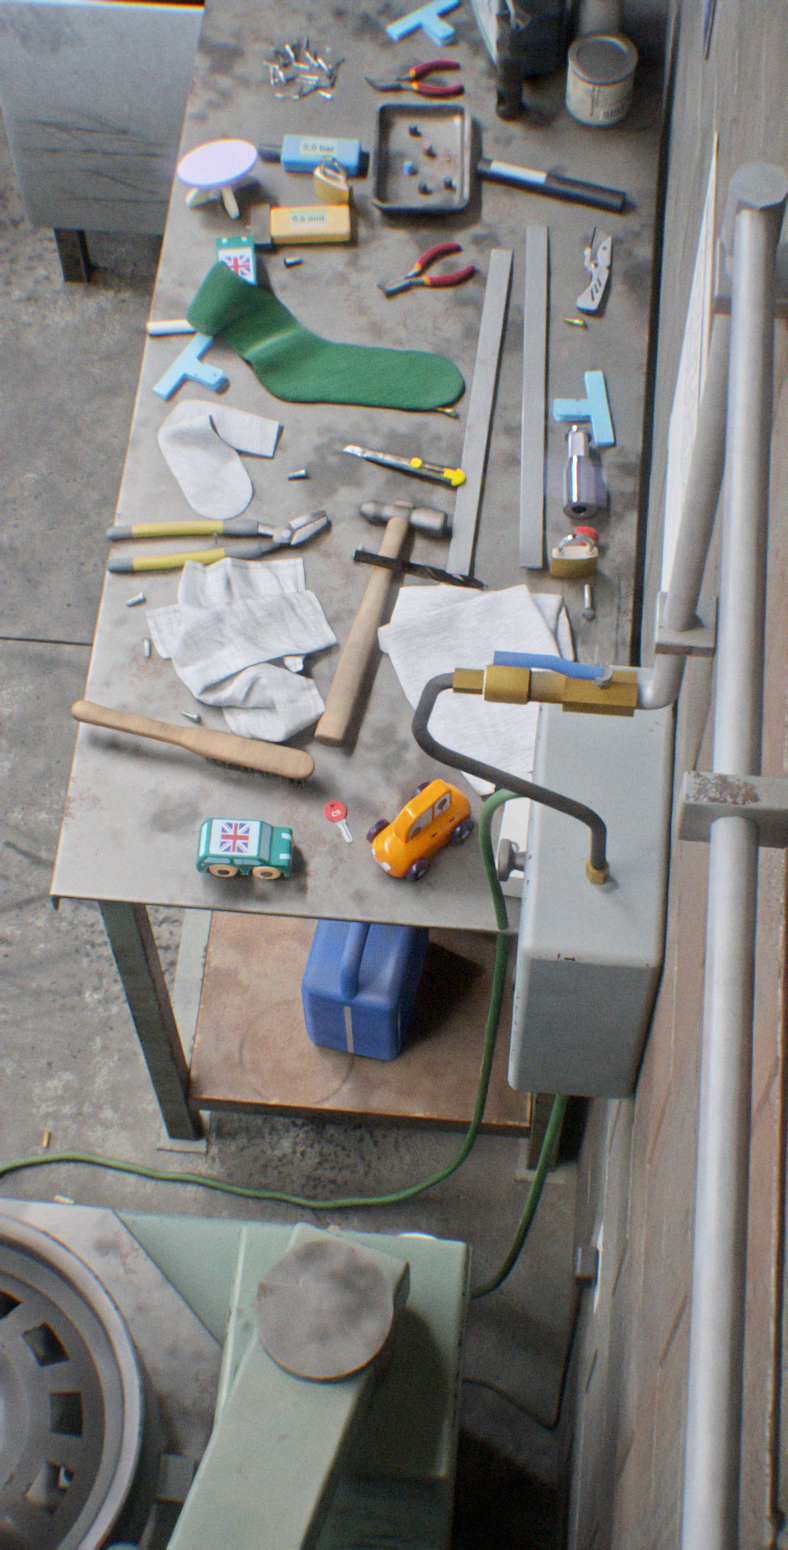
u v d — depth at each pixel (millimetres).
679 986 1658
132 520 2707
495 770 1747
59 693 3634
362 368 2787
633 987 1861
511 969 3226
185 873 2512
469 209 2901
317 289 2849
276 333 2809
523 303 2837
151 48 3440
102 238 4020
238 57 3012
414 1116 3137
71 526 3767
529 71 2971
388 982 2993
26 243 4017
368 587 2645
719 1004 1004
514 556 2681
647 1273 1753
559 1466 3077
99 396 3877
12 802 3553
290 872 2497
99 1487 2255
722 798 1034
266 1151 3311
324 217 2869
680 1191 1510
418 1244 1845
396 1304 1743
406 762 2568
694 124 2373
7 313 3952
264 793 2553
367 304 2838
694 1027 1503
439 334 2818
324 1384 1708
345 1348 1700
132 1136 3323
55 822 3538
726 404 1342
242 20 3039
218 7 3049
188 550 2688
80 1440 2270
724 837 1038
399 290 2844
